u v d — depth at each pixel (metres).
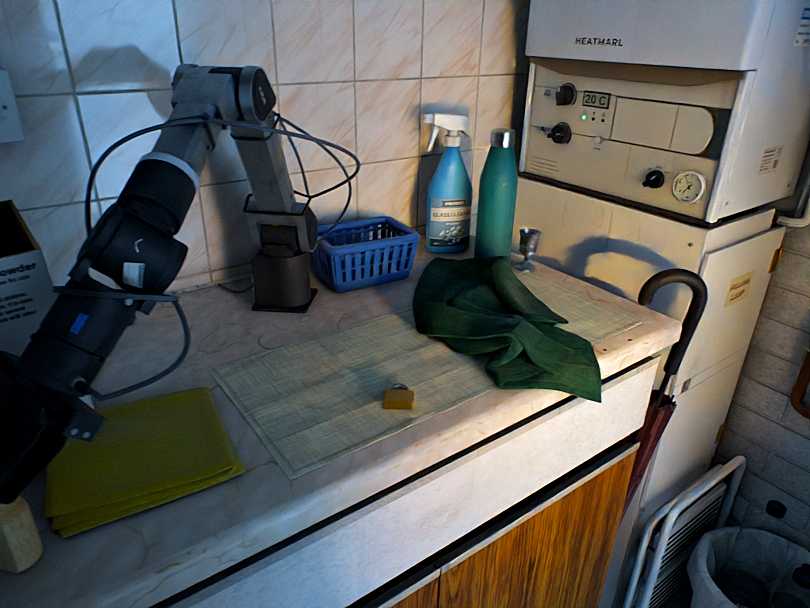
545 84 1.173
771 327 1.223
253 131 0.739
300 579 0.635
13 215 0.654
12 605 0.460
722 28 0.852
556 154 1.193
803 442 1.227
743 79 0.870
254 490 0.577
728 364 1.211
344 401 0.713
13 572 0.486
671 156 0.995
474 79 1.206
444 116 1.075
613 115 1.067
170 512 0.549
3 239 0.667
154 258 0.490
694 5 0.871
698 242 0.978
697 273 0.994
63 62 0.782
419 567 1.100
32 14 0.745
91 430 0.438
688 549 1.381
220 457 0.596
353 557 0.677
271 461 0.615
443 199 1.131
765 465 1.312
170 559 0.502
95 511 0.537
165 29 0.839
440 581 0.814
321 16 0.968
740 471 1.327
